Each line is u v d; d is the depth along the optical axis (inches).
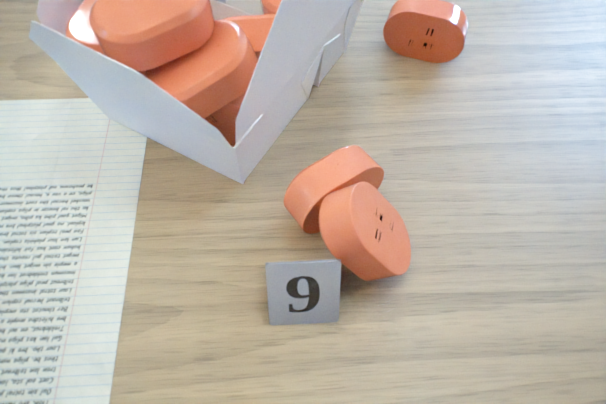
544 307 15.29
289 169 17.77
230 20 15.70
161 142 17.96
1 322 14.59
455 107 19.54
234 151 14.77
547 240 16.52
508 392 13.94
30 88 19.49
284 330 14.70
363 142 18.50
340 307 15.12
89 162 17.67
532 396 13.90
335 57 20.18
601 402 13.87
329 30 17.30
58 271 15.47
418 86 20.08
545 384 14.08
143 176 17.45
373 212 14.32
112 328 14.58
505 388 14.00
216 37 14.27
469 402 13.78
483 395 13.88
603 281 15.79
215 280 15.47
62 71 20.02
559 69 20.81
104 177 17.36
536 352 14.55
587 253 16.30
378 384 13.97
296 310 14.46
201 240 16.19
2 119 18.60
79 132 18.37
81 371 13.92
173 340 14.46
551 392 13.97
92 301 14.99
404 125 18.98
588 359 14.48
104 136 18.31
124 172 17.49
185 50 13.85
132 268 15.61
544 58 21.14
